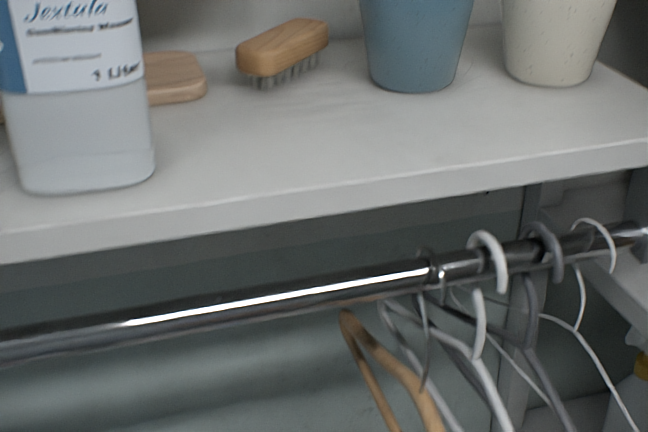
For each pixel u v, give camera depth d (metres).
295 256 0.819
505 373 0.980
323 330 0.882
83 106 0.429
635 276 0.730
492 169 0.499
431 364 0.962
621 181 0.892
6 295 0.742
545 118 0.554
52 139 0.435
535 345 0.950
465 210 0.856
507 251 0.564
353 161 0.495
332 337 0.891
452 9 0.552
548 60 0.587
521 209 0.879
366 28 0.581
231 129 0.536
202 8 0.661
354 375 0.932
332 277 0.533
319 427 0.959
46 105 0.424
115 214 0.438
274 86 0.605
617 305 0.728
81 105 0.429
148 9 0.648
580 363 1.046
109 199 0.452
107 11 0.408
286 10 0.684
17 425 0.822
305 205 0.470
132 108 0.441
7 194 0.457
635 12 0.792
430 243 0.864
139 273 0.773
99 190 0.461
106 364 0.817
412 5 0.545
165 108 0.568
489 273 0.561
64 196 0.455
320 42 0.622
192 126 0.540
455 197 0.842
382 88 0.602
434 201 0.837
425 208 0.838
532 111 0.564
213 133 0.531
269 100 0.581
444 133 0.531
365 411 0.969
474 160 0.496
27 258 0.434
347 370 0.924
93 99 0.429
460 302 0.923
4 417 0.812
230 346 0.854
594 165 0.522
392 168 0.487
